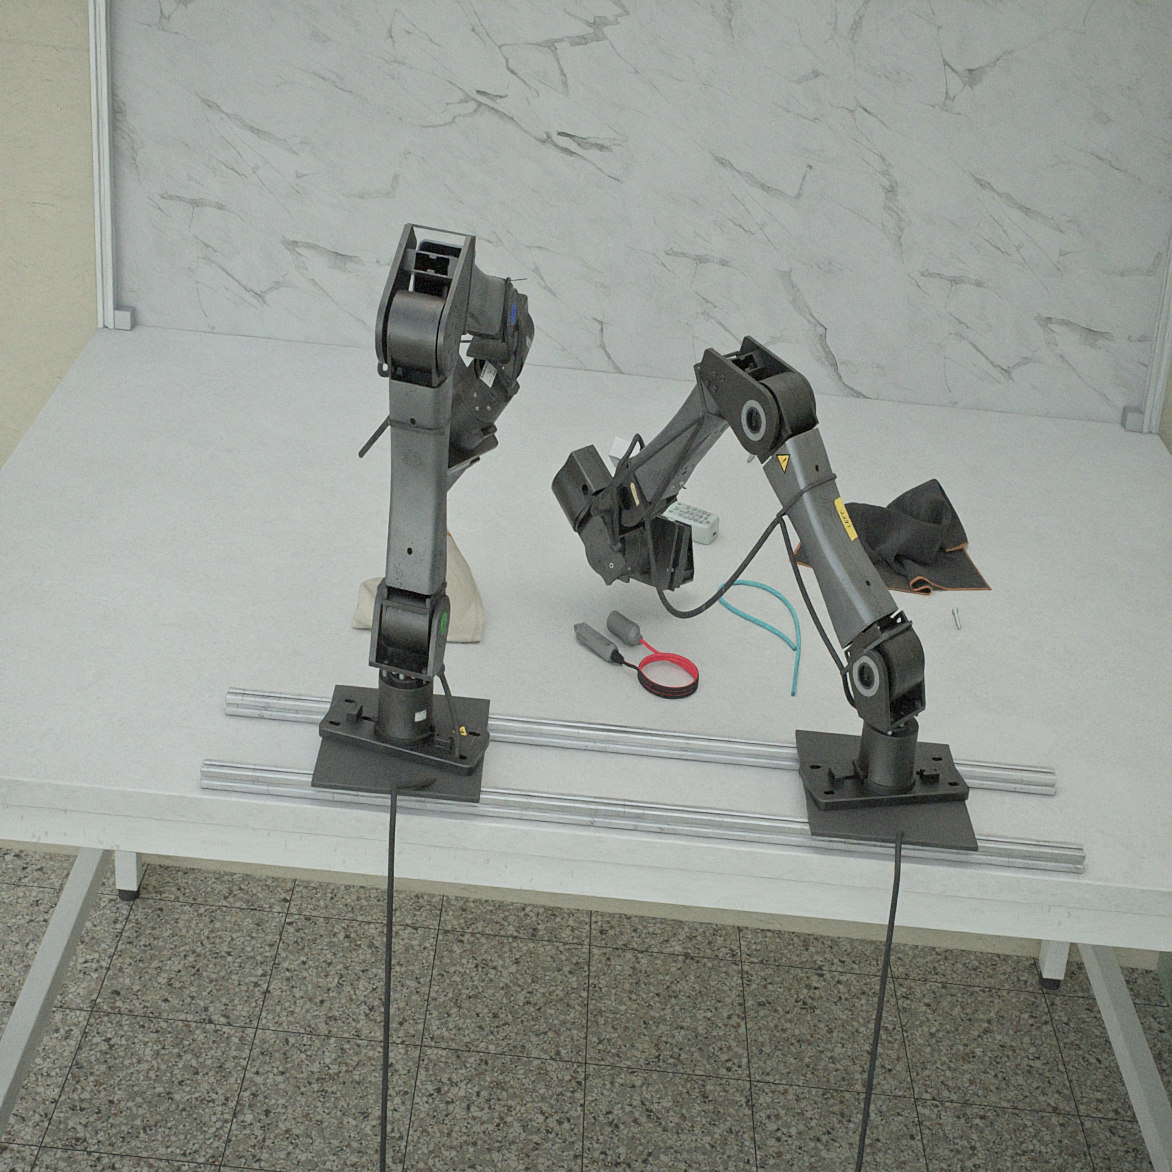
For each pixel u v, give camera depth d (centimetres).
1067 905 199.2
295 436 278.3
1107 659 241.5
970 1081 322.0
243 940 336.5
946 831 198.5
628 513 224.1
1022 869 199.0
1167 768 219.6
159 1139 293.0
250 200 303.9
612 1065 317.1
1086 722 227.1
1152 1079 288.6
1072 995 344.8
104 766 199.8
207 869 353.4
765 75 295.6
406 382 189.4
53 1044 309.0
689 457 215.9
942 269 305.5
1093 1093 322.2
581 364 312.1
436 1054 315.4
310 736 208.5
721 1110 310.2
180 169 302.4
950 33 292.8
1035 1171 304.7
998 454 297.5
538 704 218.9
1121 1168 307.1
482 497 266.1
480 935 343.9
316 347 310.1
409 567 196.5
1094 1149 310.4
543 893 352.6
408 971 333.3
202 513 253.6
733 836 198.5
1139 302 306.8
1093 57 293.7
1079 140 298.1
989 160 299.4
